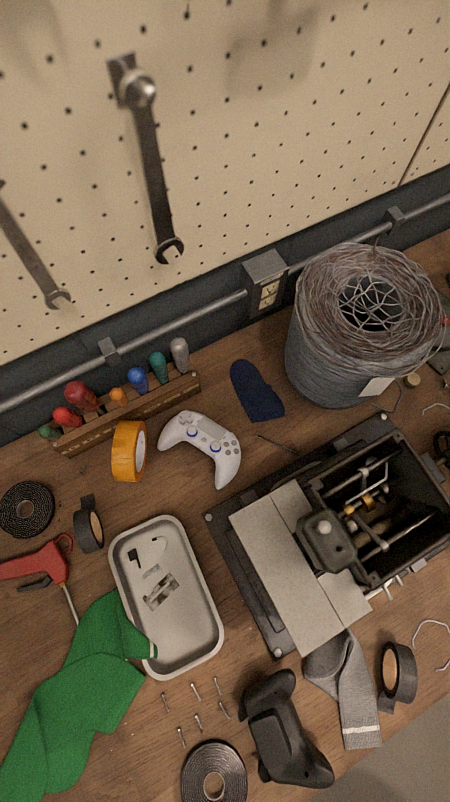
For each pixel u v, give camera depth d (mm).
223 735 638
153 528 739
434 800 1316
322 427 817
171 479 778
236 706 651
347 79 440
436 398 841
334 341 616
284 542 567
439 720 1388
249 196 521
